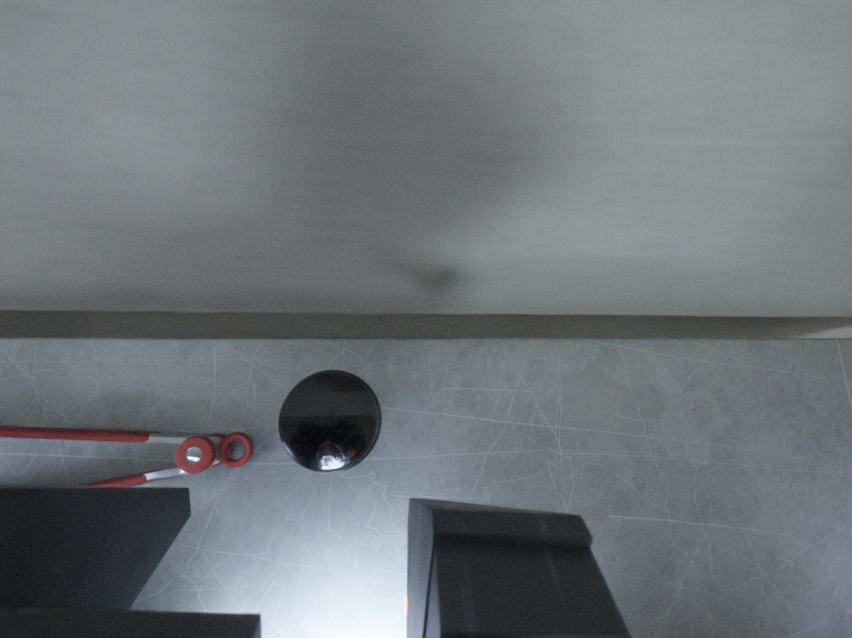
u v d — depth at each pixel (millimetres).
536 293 241
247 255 174
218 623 51
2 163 108
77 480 216
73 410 222
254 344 239
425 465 237
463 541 70
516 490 240
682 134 101
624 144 104
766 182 123
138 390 228
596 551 238
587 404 255
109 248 164
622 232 157
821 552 253
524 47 75
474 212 139
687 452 256
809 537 254
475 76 82
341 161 109
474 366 251
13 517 81
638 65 80
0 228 145
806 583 249
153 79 81
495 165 112
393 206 134
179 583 212
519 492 240
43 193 123
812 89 87
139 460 221
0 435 195
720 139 103
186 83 82
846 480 264
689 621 237
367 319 304
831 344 282
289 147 103
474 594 62
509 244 167
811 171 118
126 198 126
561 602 62
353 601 219
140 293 227
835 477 264
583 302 264
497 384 251
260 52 75
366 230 152
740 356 273
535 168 114
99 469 218
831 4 68
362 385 216
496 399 249
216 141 100
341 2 66
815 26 72
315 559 221
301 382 213
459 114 92
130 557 119
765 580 246
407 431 240
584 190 126
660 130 99
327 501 228
